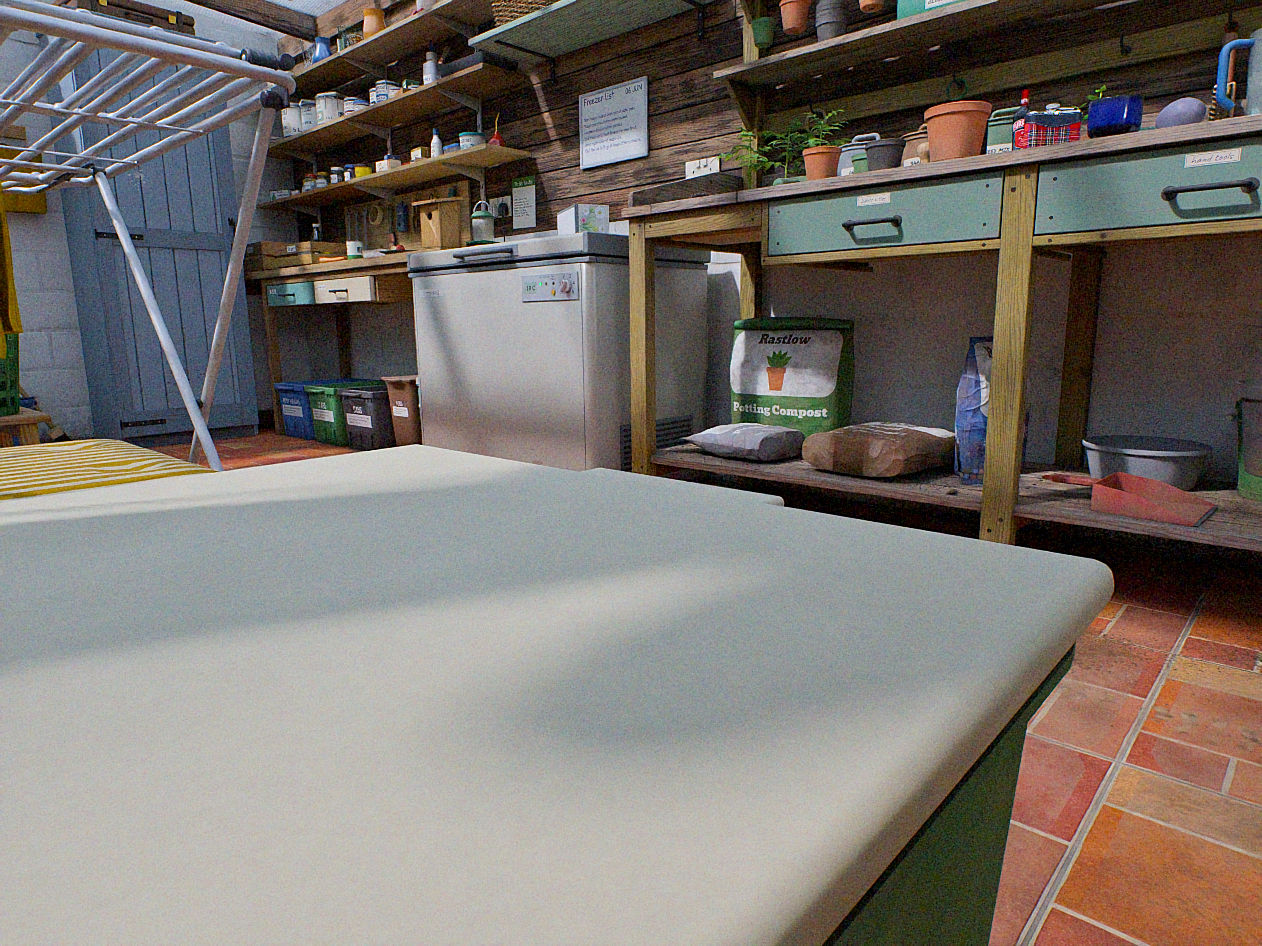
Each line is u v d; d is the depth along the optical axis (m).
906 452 1.811
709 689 0.146
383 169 3.698
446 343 2.770
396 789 0.116
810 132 2.358
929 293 2.251
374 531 0.262
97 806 0.113
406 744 0.128
